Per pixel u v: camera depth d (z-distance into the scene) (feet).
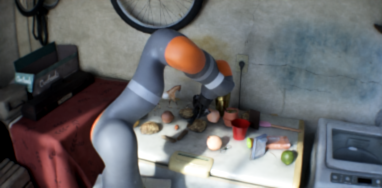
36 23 7.943
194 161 4.876
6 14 7.621
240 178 4.634
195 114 5.465
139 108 3.642
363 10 5.122
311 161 5.713
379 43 5.259
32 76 6.201
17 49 8.539
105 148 3.475
